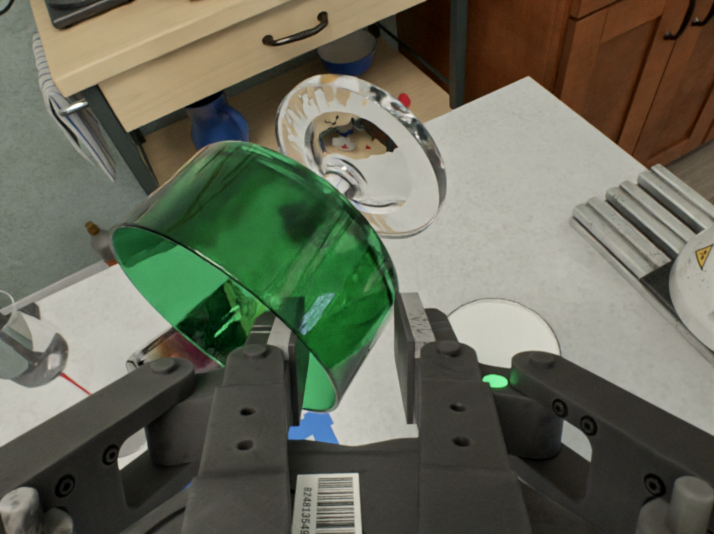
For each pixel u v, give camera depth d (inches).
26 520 2.85
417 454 3.25
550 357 4.22
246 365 4.34
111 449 3.55
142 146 45.16
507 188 24.96
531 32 37.68
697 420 17.83
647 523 2.98
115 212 55.59
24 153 46.65
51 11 29.75
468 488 2.47
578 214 22.21
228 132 40.56
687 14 36.97
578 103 40.25
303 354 5.62
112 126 31.13
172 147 47.32
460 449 2.91
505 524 2.25
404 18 53.43
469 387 3.54
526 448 4.25
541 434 4.18
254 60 32.42
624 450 3.34
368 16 33.99
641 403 3.65
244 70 32.57
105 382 22.21
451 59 40.89
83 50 28.29
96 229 49.82
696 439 3.24
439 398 3.42
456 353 4.41
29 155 47.00
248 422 3.21
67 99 31.26
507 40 40.53
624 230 21.23
